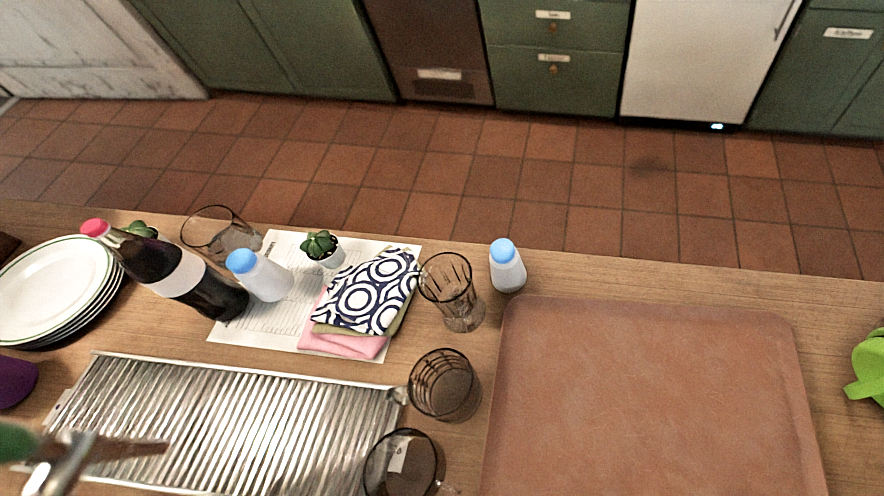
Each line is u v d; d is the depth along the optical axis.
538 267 0.777
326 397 0.638
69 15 1.928
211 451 0.601
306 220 1.912
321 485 0.578
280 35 1.914
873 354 0.604
